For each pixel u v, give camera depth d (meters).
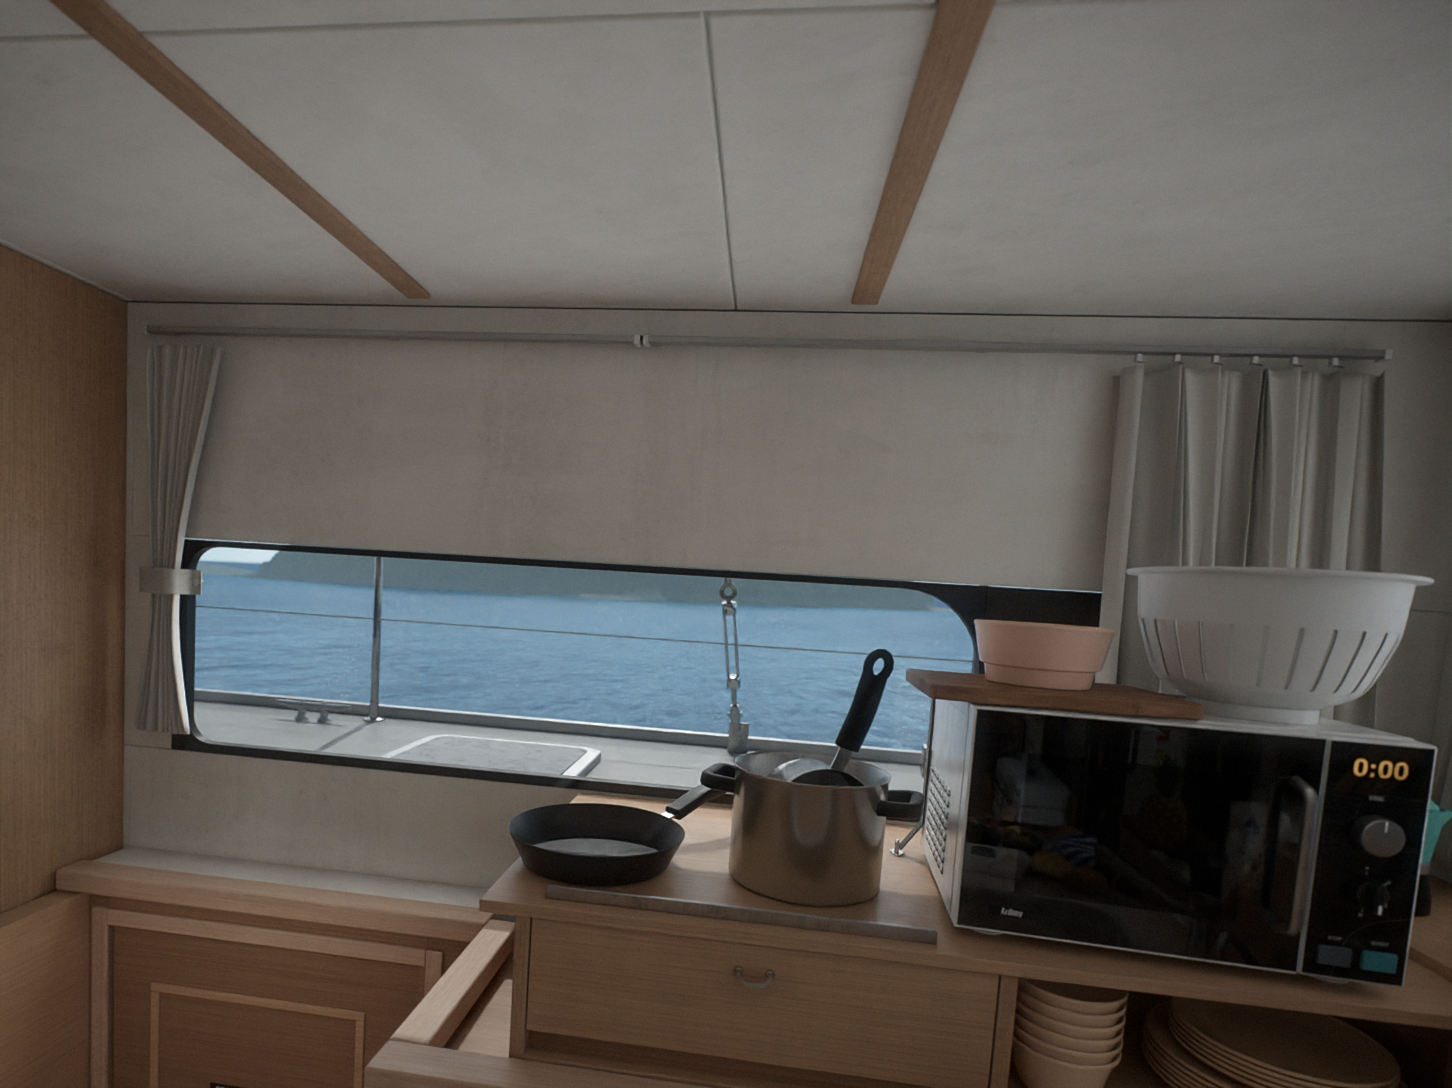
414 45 0.723
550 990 0.943
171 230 1.166
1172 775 0.862
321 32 0.713
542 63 0.737
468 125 0.846
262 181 0.998
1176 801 0.863
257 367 1.481
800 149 0.852
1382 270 1.051
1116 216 0.952
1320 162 0.816
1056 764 0.886
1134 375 1.233
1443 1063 0.906
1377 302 1.153
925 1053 0.886
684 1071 0.943
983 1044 0.877
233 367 1.487
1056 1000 0.897
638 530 1.402
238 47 0.741
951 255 1.086
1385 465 1.232
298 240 1.173
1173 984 0.839
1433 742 1.247
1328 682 0.843
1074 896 0.891
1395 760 0.808
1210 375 1.223
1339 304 1.169
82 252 1.273
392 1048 0.952
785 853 0.983
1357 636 0.823
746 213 1.003
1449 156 0.792
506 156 0.903
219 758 1.548
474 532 1.444
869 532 1.347
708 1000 0.917
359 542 1.477
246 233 1.160
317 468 1.478
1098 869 0.884
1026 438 1.302
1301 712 0.889
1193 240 1.000
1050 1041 0.902
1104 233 0.997
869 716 1.019
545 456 1.416
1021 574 1.318
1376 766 0.812
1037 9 0.633
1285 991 0.833
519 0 0.658
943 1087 0.886
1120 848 0.878
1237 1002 0.831
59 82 0.814
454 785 1.484
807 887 0.977
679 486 1.387
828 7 0.649
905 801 1.050
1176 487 1.231
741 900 0.988
